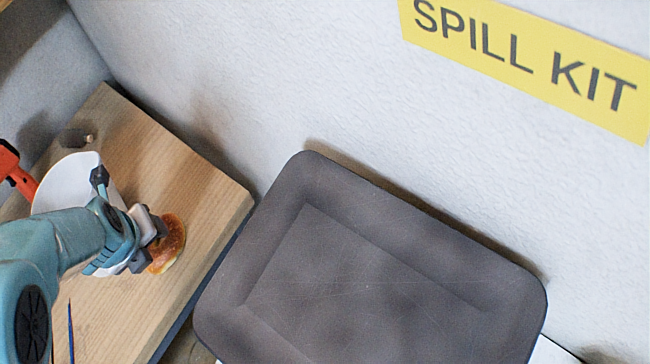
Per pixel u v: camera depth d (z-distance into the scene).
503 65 0.353
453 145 0.467
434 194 0.554
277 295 0.543
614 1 0.263
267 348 0.519
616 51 0.279
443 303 0.492
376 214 0.561
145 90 1.161
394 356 0.480
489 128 0.414
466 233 0.562
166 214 0.972
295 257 0.560
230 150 0.994
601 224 0.392
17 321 0.357
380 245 0.541
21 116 1.137
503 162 0.431
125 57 1.088
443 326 0.481
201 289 0.989
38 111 1.169
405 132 0.510
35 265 0.400
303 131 0.685
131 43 0.980
